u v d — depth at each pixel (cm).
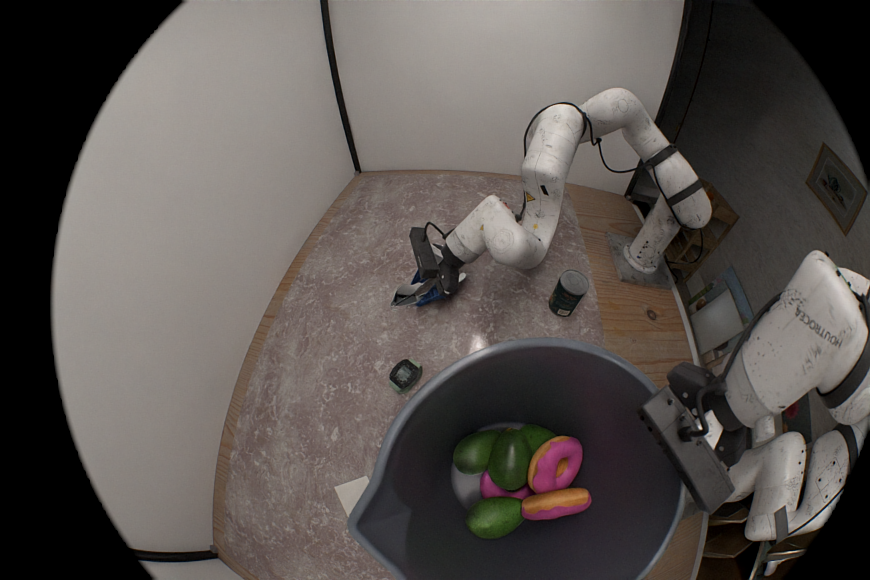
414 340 53.4
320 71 49.7
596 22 35.2
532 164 37.1
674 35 26.9
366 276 62.9
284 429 40.7
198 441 28.7
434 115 73.9
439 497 30.0
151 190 15.6
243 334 48.4
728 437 12.4
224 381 40.8
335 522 31.5
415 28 45.0
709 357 121.6
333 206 81.7
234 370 44.7
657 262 66.3
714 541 38.3
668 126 163.6
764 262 80.9
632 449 23.6
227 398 41.1
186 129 18.2
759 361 9.1
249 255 48.3
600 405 27.8
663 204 48.9
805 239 43.6
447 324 55.6
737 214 98.4
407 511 19.9
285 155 52.1
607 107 31.6
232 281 43.6
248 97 30.2
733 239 109.1
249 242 47.5
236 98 27.0
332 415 43.6
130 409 11.9
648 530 14.5
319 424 42.3
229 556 18.1
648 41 34.0
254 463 35.1
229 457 34.3
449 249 49.0
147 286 19.3
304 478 35.6
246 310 49.3
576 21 37.0
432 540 20.0
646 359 50.7
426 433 25.1
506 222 40.3
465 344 53.1
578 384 28.1
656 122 57.8
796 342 5.8
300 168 60.4
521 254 39.5
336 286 61.1
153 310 21.1
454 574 16.0
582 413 31.5
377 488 16.3
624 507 20.4
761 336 9.4
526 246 39.4
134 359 15.4
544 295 60.2
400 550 14.5
